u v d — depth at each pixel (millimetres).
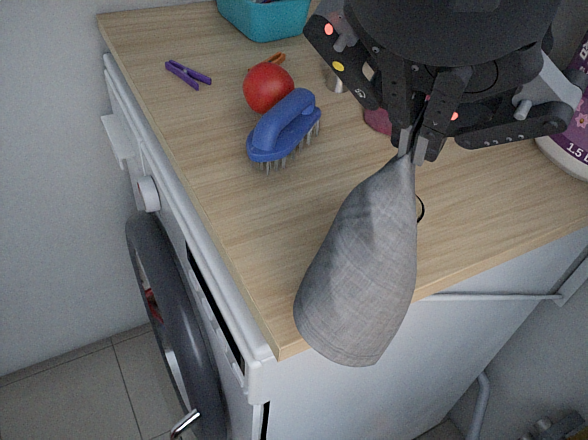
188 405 925
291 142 519
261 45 736
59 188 946
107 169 969
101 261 1141
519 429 1065
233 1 729
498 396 1094
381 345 381
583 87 193
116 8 766
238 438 716
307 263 453
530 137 209
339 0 214
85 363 1301
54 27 741
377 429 937
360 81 238
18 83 773
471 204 533
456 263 472
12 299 1089
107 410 1223
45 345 1255
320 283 340
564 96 191
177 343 682
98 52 800
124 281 1230
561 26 712
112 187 1006
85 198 993
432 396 972
